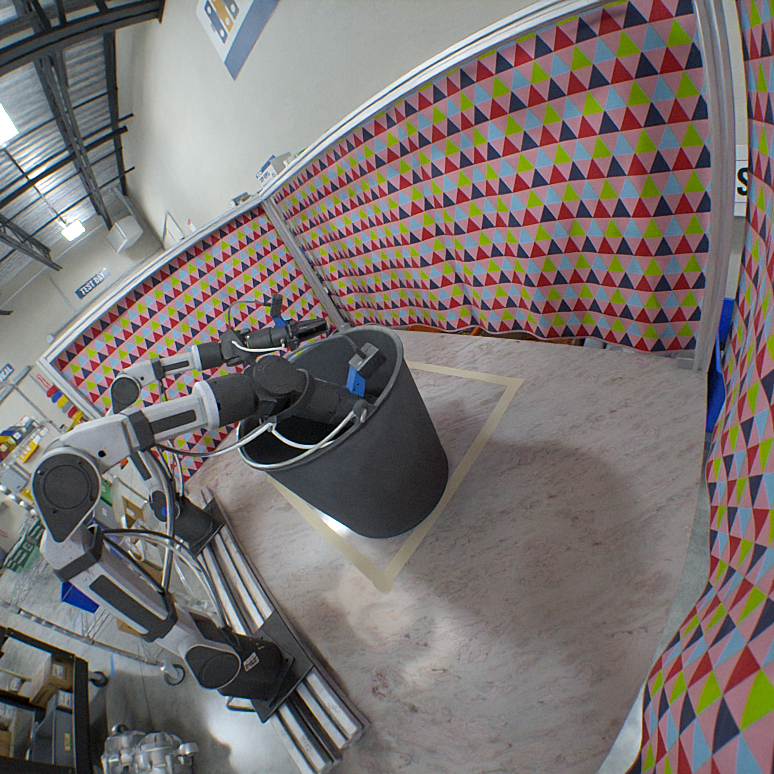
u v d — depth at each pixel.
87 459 0.188
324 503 0.414
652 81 0.247
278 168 1.418
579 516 0.394
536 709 0.238
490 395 0.657
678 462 0.366
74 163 2.768
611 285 0.510
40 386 4.454
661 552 0.300
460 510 0.492
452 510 0.498
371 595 0.437
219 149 1.971
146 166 3.210
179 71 1.487
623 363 0.548
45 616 1.820
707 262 0.346
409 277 0.872
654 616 0.252
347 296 1.139
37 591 2.257
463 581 0.400
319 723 0.298
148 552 1.427
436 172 0.571
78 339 0.644
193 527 0.612
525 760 0.198
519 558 0.391
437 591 0.404
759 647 0.081
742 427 0.232
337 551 0.525
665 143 0.293
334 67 1.028
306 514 0.623
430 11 0.683
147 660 0.953
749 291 0.286
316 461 0.346
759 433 0.194
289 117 1.386
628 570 0.307
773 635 0.076
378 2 0.722
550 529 0.401
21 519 4.126
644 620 0.255
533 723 0.227
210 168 2.261
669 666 0.176
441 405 0.701
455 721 0.259
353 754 0.255
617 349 0.940
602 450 0.449
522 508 0.446
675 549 0.292
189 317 0.882
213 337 0.956
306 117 1.331
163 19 1.138
